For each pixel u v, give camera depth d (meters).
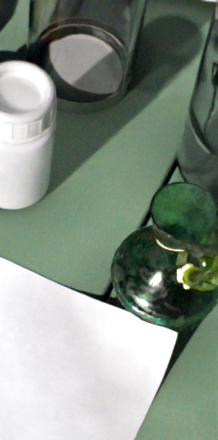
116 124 0.792
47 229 0.746
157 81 0.814
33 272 0.728
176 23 0.842
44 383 0.692
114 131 0.789
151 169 0.776
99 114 0.795
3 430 0.675
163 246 0.640
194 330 0.720
